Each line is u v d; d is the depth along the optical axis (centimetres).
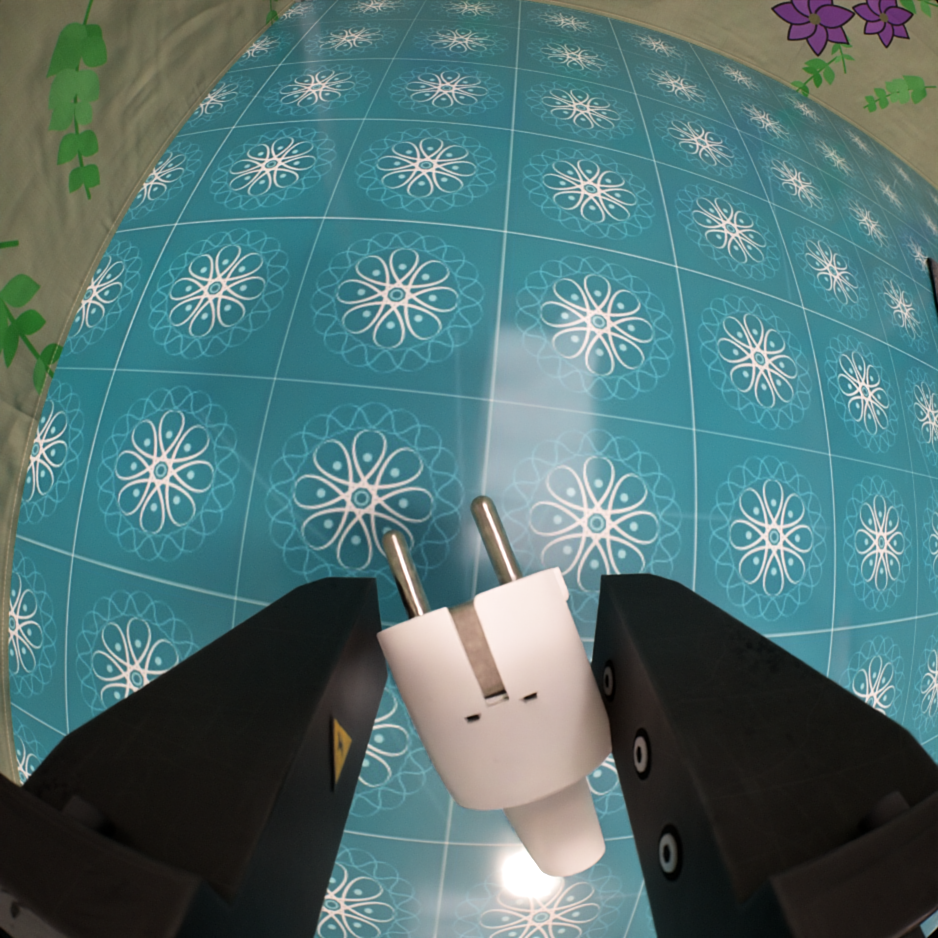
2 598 15.5
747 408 21.3
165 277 21.0
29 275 15.5
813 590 19.2
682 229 24.0
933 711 17.5
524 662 7.1
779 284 23.8
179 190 22.7
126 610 16.9
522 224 23.0
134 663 16.4
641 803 5.4
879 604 19.2
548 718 7.0
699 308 22.5
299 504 18.7
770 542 19.6
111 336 20.0
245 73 26.5
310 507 18.7
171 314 20.5
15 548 16.8
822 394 22.0
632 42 31.2
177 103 22.6
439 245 22.3
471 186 23.5
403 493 19.1
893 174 32.4
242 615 17.4
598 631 9.2
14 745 13.9
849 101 31.1
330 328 20.7
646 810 5.1
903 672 18.2
